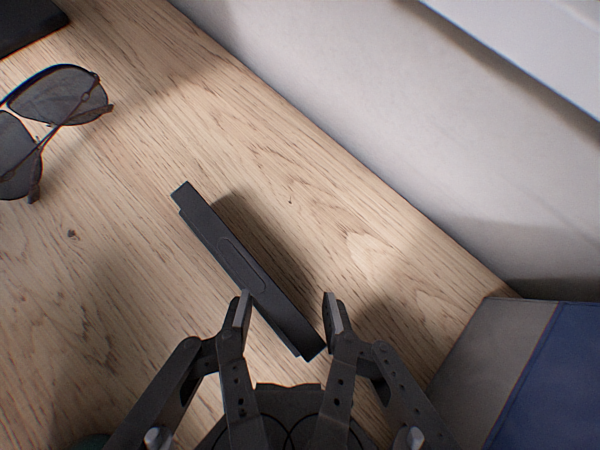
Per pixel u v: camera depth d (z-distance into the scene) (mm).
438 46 142
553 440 117
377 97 198
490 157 167
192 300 211
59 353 193
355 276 226
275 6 205
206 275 217
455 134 173
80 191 231
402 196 267
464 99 152
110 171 239
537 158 147
